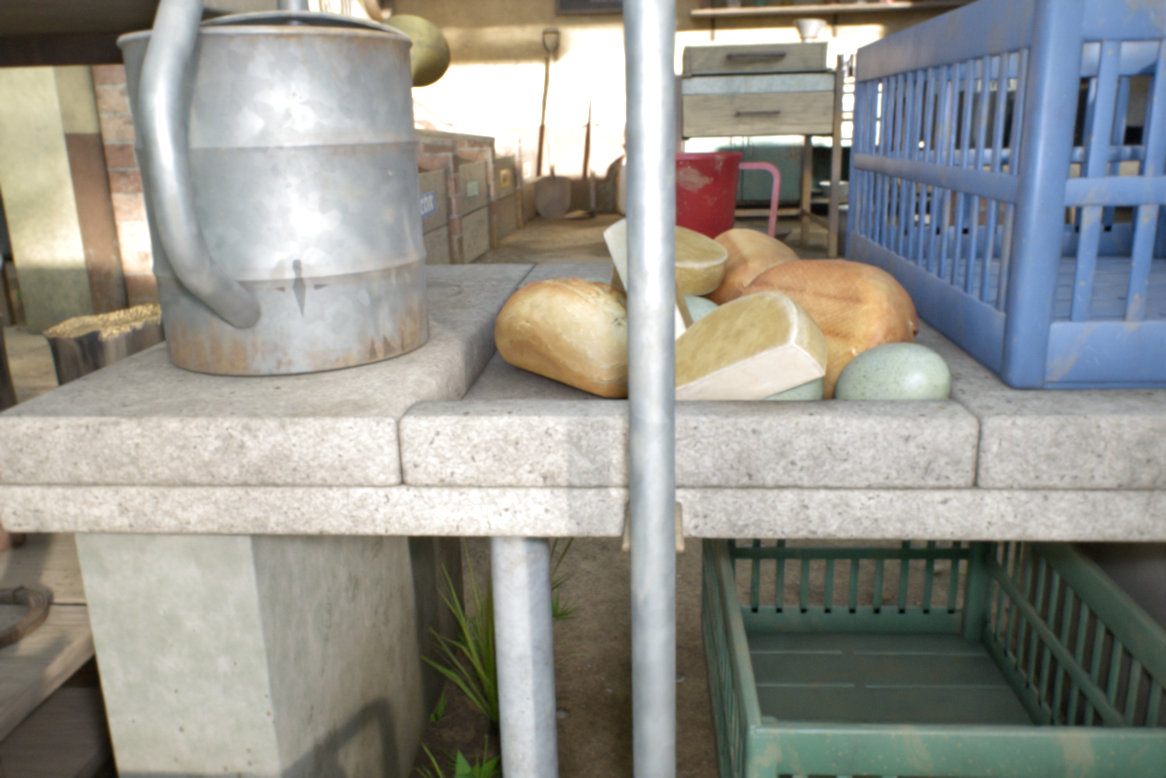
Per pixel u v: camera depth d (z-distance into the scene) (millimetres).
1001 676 1037
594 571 1328
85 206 2961
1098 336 521
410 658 915
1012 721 957
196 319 604
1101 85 488
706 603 1066
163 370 631
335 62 574
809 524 509
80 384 600
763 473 504
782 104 3852
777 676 1047
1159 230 959
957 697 1001
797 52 3922
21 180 2902
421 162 3891
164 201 499
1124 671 851
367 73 593
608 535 521
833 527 509
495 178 4869
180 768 608
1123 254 983
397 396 554
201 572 568
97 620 583
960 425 489
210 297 544
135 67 580
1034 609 951
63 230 2935
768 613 1133
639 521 432
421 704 955
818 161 6406
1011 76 940
